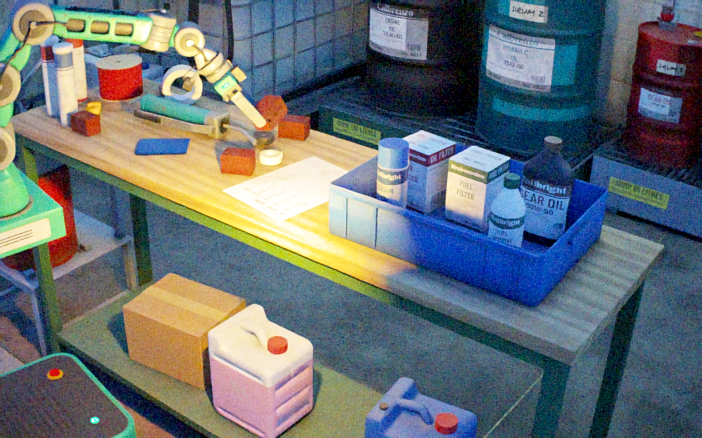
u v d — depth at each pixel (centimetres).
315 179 216.5
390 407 212.4
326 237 191.3
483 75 416.2
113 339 283.3
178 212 214.7
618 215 402.8
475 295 172.0
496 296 171.8
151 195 219.1
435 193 200.1
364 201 182.1
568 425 273.3
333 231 191.4
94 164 228.6
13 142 193.7
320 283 346.7
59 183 285.5
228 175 217.7
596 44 394.3
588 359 304.5
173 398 258.1
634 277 178.6
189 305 266.8
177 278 280.3
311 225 195.9
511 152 416.1
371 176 201.0
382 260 183.2
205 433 247.9
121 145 233.3
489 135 421.2
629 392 287.6
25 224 199.6
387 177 185.7
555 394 163.5
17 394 240.7
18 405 236.7
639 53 380.6
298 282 347.0
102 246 308.8
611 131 442.5
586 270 180.9
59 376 249.2
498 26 395.0
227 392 244.5
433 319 175.8
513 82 399.4
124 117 251.3
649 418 275.2
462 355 306.7
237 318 244.1
